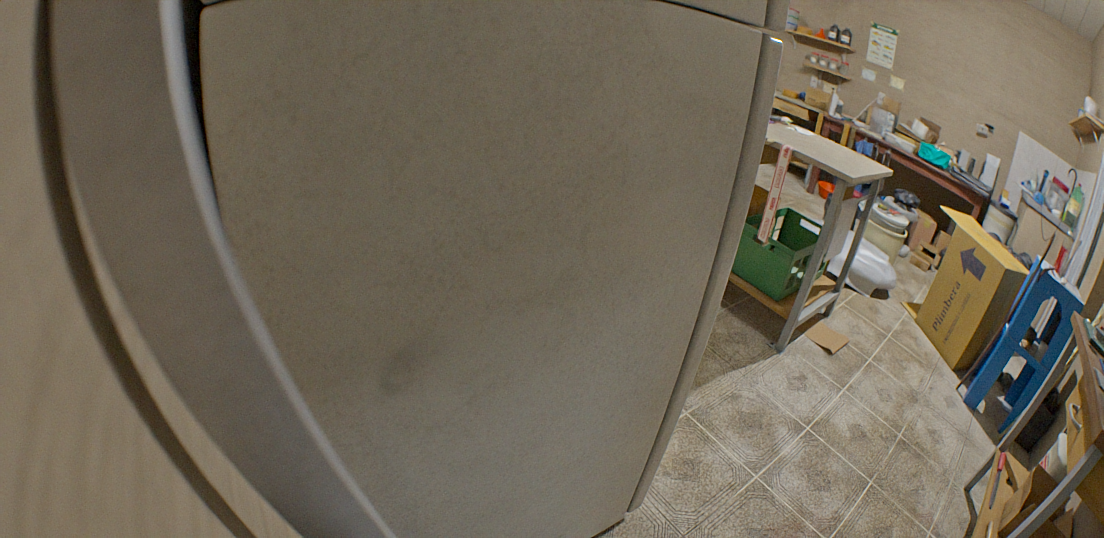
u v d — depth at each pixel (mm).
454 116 326
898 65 2972
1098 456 291
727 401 1508
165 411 116
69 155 52
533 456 643
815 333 1883
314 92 252
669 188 512
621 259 527
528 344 509
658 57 403
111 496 56
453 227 378
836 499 1145
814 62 3745
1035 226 1687
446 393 474
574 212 448
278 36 214
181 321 96
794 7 3657
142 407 96
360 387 401
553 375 566
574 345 559
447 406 485
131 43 53
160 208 79
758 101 530
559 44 340
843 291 2238
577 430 675
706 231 602
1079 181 1461
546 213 429
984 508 775
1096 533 297
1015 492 729
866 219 1697
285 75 233
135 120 64
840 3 3202
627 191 475
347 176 300
